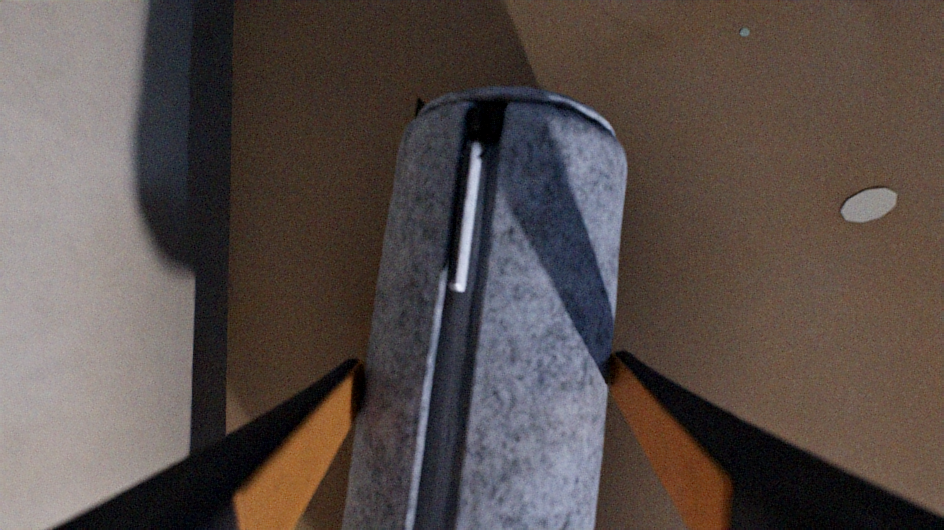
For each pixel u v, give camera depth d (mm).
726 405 164
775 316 165
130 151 208
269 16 232
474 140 130
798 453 79
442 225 128
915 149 163
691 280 172
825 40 175
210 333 237
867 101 168
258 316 209
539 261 125
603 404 138
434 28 211
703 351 168
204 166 246
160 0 232
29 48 175
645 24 190
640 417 116
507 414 119
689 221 176
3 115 165
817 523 61
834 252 164
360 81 215
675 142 181
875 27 172
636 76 188
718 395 165
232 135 226
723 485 74
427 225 130
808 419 158
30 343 165
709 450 83
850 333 159
